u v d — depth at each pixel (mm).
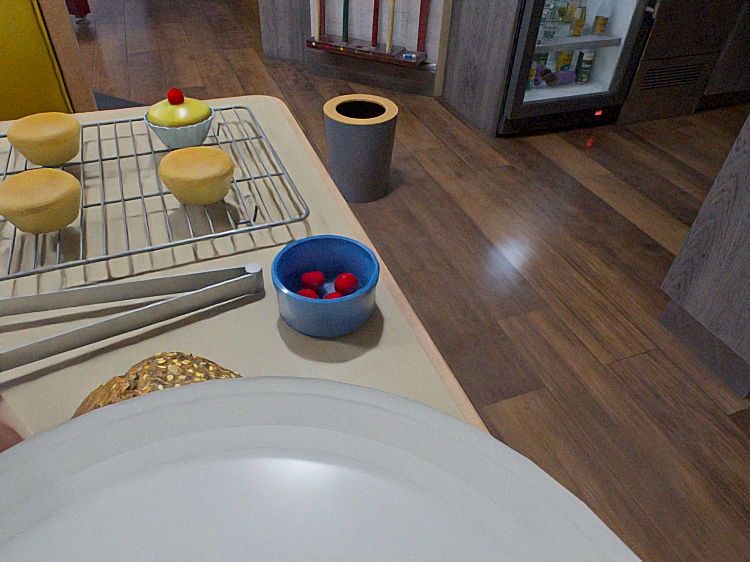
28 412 305
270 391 210
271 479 190
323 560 170
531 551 172
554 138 2330
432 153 2182
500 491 185
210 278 382
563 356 1342
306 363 340
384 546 174
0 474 180
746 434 1181
